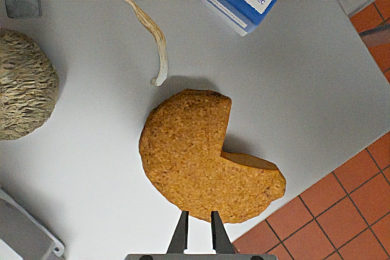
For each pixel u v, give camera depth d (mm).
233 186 369
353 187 1426
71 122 429
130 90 432
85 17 420
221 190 370
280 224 1412
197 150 365
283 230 1415
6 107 334
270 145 454
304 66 449
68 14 419
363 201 1435
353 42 452
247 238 1404
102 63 426
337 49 451
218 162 366
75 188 436
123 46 427
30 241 395
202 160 366
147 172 380
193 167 367
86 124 431
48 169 431
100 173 437
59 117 427
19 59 338
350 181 1423
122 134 435
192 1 430
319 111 456
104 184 439
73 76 425
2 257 360
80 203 438
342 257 1447
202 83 439
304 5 443
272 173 379
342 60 453
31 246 389
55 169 432
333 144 461
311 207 1417
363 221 1442
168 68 434
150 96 435
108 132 434
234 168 367
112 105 432
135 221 446
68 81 425
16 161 427
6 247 360
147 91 434
